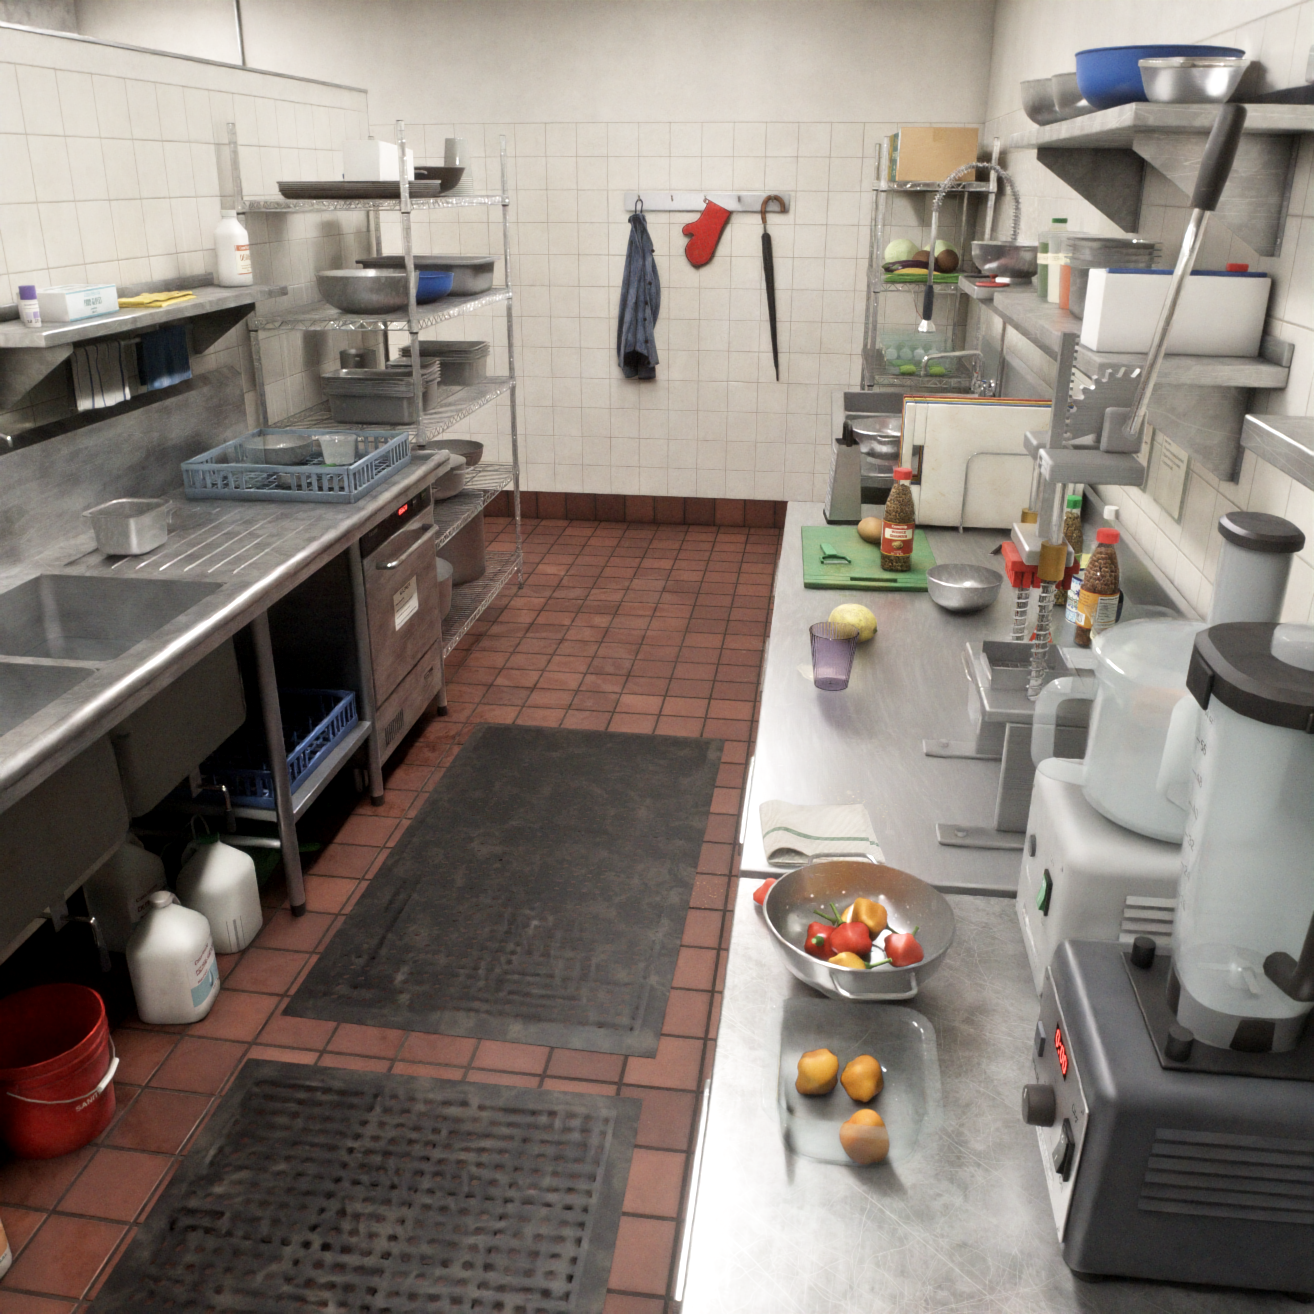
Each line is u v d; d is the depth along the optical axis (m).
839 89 5.290
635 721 3.937
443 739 3.806
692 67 5.342
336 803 3.412
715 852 3.171
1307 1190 0.823
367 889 2.993
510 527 6.125
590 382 5.966
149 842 3.203
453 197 3.908
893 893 1.314
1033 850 1.235
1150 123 1.602
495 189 5.671
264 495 3.181
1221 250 2.020
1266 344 1.764
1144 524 2.421
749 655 4.486
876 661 2.094
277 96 3.858
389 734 3.445
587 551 5.732
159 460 3.217
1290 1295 0.885
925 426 2.795
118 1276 1.909
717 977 2.672
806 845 1.497
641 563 5.555
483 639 4.634
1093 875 1.077
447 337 5.981
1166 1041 0.851
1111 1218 0.860
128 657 2.141
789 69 5.288
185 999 2.480
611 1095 2.323
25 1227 2.003
